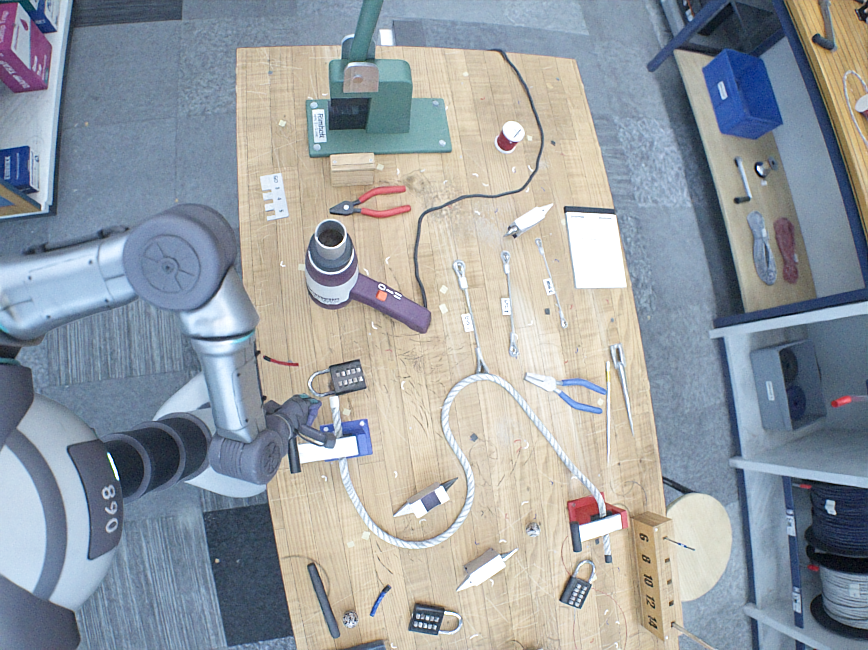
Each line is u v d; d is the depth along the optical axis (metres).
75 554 0.326
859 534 1.454
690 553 1.138
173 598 1.313
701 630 1.794
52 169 1.312
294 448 0.601
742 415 1.910
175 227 0.321
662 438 1.873
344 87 0.630
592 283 0.862
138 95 1.522
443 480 0.744
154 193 1.493
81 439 0.368
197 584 1.342
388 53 0.839
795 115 1.980
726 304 2.083
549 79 0.928
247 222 0.724
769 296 1.913
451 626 0.708
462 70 0.875
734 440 1.972
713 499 1.181
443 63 0.866
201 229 0.330
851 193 1.323
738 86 2.047
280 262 0.729
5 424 0.313
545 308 0.838
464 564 0.730
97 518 0.349
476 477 0.759
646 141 2.105
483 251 0.824
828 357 2.010
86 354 1.359
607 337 0.864
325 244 0.519
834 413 1.994
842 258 1.867
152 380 1.408
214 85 1.605
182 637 1.297
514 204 0.855
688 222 2.094
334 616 0.664
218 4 1.655
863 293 1.325
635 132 2.095
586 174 0.911
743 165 2.003
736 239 1.906
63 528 0.319
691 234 2.087
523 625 0.738
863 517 1.456
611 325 0.871
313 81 0.790
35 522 0.303
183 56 1.588
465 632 0.712
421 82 0.846
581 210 0.881
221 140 1.584
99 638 1.224
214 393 0.400
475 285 0.810
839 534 1.512
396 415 0.741
